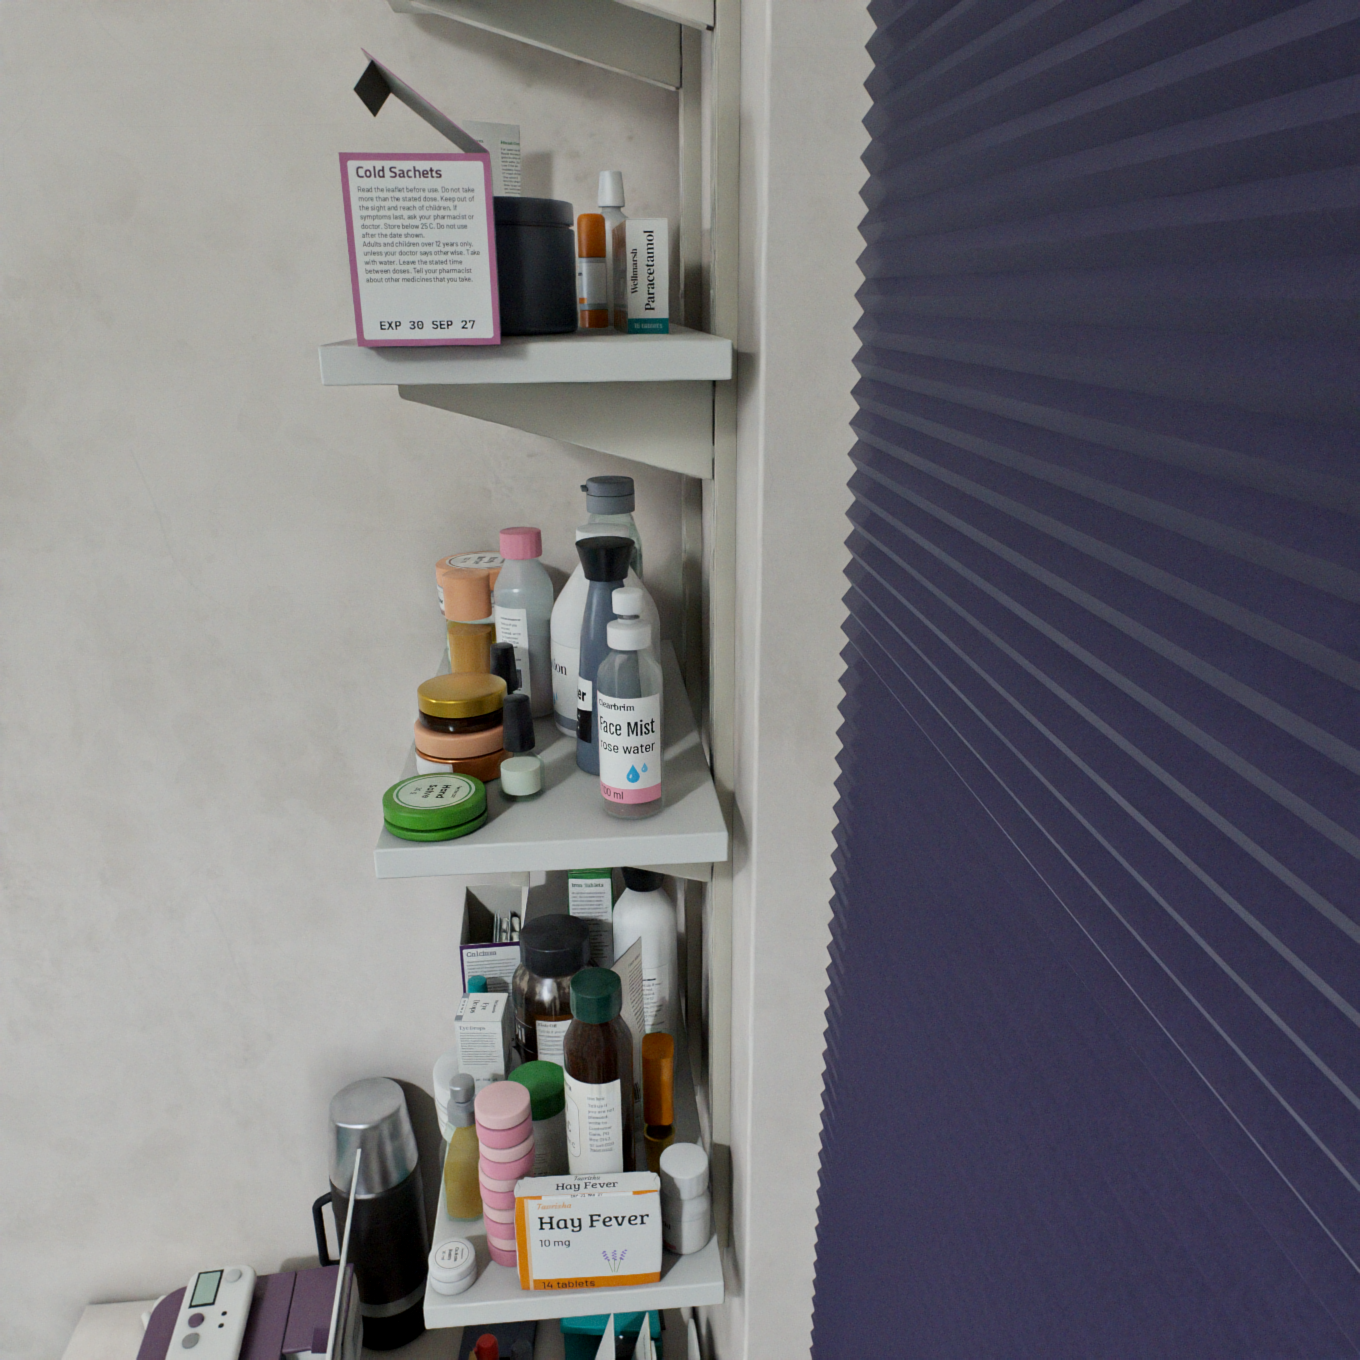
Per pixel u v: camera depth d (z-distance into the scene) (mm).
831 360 527
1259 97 203
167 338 844
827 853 615
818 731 590
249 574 909
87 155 800
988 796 345
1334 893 185
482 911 988
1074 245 272
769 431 536
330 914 1017
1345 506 183
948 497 375
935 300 376
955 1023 389
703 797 644
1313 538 188
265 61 790
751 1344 730
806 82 487
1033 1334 322
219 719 947
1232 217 205
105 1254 1119
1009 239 311
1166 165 228
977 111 333
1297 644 194
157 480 878
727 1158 773
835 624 571
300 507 895
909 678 428
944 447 381
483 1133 688
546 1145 763
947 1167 400
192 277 832
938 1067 409
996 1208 349
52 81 783
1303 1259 197
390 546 911
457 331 490
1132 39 240
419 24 791
